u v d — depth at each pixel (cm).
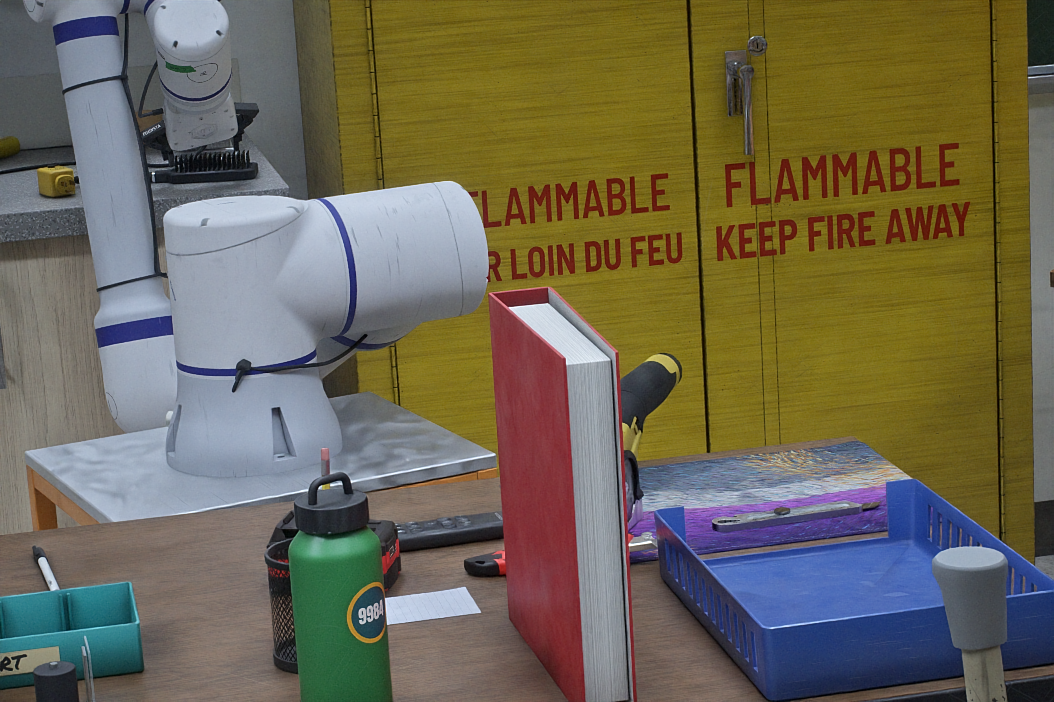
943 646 205.7
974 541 225.2
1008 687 205.6
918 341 407.2
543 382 203.2
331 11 376.6
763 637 202.6
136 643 218.7
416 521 257.9
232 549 252.3
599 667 203.1
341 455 289.3
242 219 279.1
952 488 413.9
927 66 397.7
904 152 399.8
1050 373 464.2
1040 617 206.9
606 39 386.1
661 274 395.8
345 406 310.9
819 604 225.0
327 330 288.6
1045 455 467.4
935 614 204.8
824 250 400.6
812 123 395.7
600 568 201.4
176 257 282.5
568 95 386.7
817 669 203.8
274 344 282.9
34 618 228.4
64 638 217.3
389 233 287.9
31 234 358.5
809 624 202.6
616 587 202.0
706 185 394.3
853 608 223.5
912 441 410.6
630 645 202.1
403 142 383.0
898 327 405.9
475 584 237.3
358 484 279.3
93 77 341.1
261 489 277.7
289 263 282.5
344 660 200.1
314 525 198.7
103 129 341.1
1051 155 455.1
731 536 246.6
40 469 293.7
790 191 397.3
